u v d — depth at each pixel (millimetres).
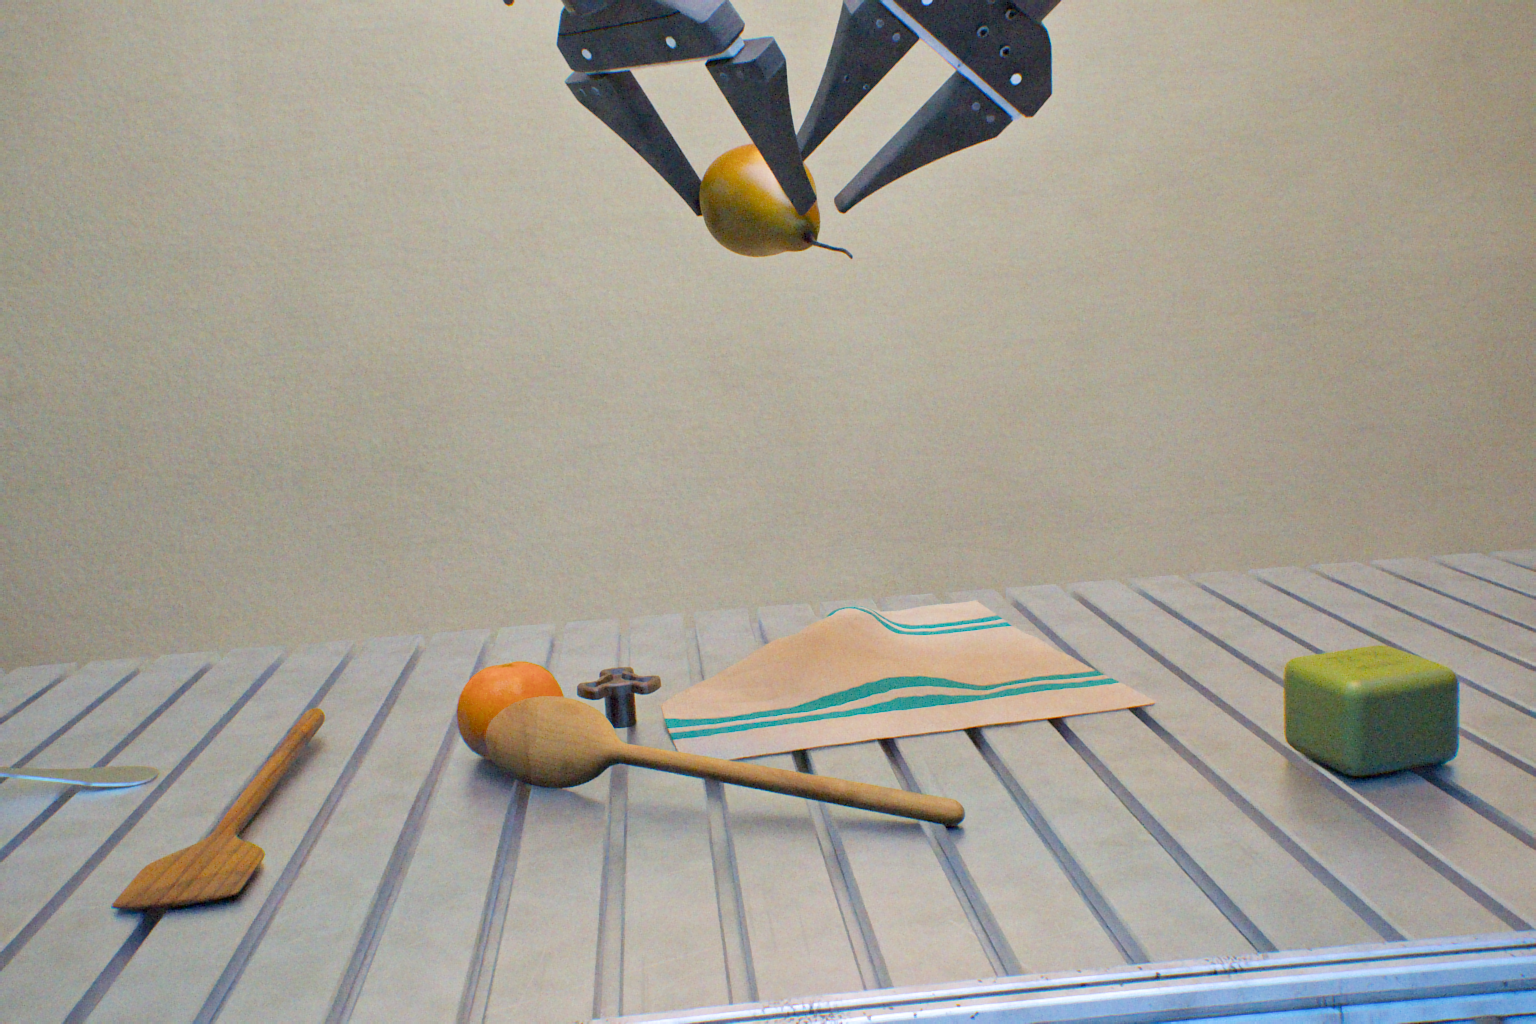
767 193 779
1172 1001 495
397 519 1275
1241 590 1123
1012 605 1154
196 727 927
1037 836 677
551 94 1231
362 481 1268
